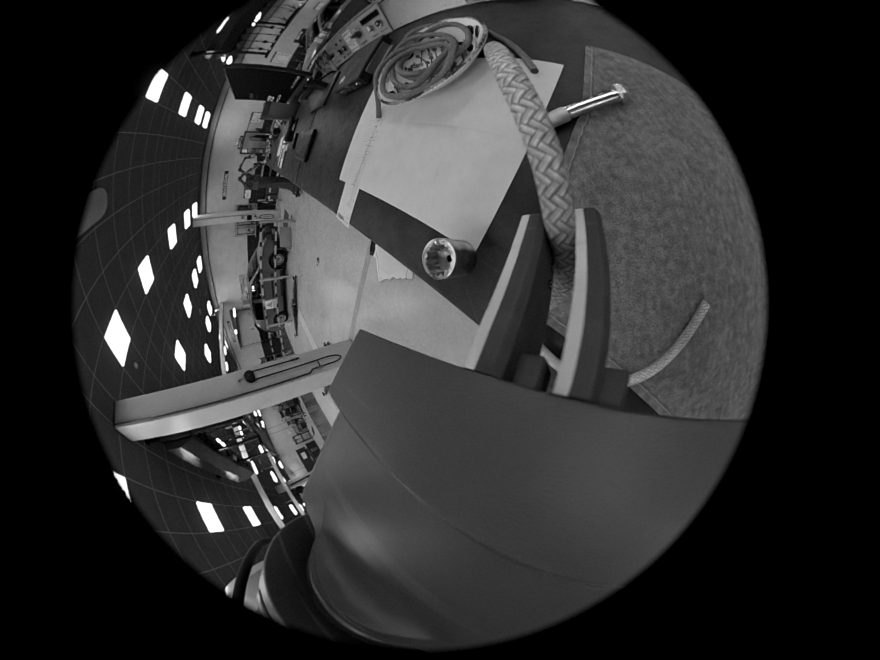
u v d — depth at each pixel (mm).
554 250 57
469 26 79
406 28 158
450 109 190
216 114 2221
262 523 1868
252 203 6168
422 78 167
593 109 75
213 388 1250
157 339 1478
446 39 110
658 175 59
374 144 306
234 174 4673
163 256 1867
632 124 55
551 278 62
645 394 97
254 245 7332
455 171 214
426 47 141
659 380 86
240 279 6544
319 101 487
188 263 3614
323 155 479
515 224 183
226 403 1244
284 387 1798
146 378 842
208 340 5127
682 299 67
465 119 182
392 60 169
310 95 630
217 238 5622
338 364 2328
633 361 110
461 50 115
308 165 587
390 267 1865
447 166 219
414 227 278
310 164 570
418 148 242
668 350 78
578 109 84
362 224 368
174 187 1729
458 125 191
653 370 88
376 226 338
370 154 318
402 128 253
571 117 96
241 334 12059
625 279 113
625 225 103
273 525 2271
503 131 158
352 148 360
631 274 108
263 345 10805
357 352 53
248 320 13424
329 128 443
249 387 1530
